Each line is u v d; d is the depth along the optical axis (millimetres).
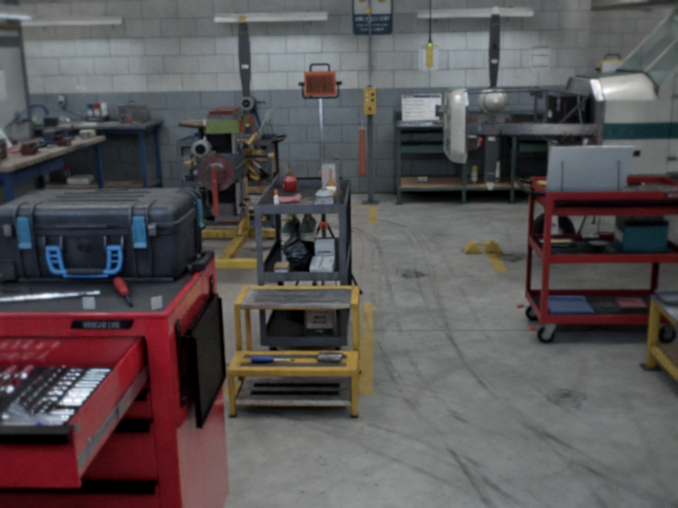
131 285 2255
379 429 3549
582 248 4661
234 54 8947
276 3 8785
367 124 8512
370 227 7545
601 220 7666
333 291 3975
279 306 3795
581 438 3436
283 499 3011
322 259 4252
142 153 8613
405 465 3240
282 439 3474
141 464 2096
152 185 8948
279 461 3289
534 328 4507
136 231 2220
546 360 4291
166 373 2026
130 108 8816
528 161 9098
